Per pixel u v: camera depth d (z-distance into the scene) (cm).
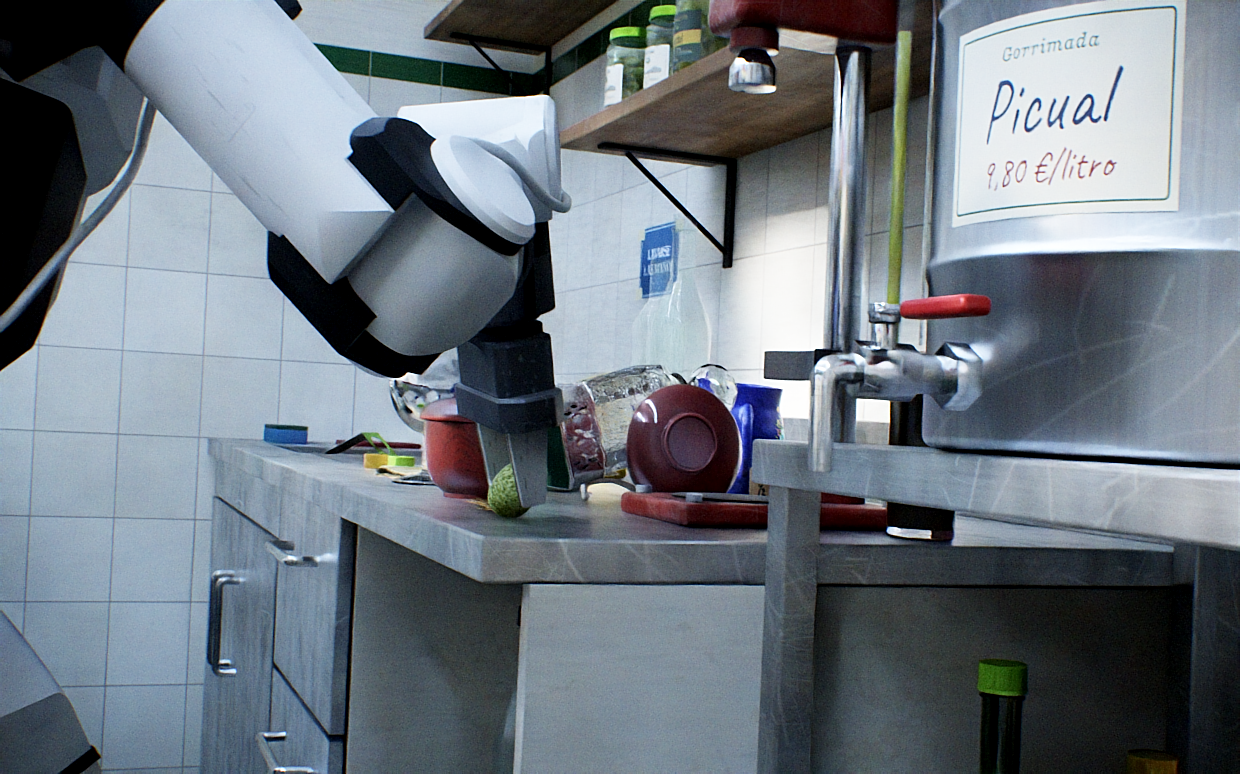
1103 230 83.2
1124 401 82.3
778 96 176.4
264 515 221.8
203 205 295.2
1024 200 86.6
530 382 115.4
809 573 108.2
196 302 294.7
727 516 122.7
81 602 286.6
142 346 290.8
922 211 171.5
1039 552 119.6
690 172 236.6
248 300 298.5
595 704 105.0
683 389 141.9
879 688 113.9
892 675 114.3
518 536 103.4
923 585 115.5
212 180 295.8
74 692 286.2
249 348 298.6
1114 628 122.4
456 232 87.0
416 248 87.5
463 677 166.9
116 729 289.1
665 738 107.1
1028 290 86.2
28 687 99.5
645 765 106.5
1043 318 85.3
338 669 161.9
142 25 83.1
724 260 221.1
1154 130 82.0
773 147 208.9
